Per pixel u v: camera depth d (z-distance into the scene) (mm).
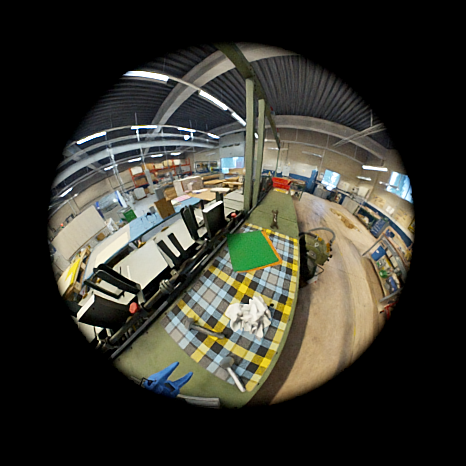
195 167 5082
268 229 556
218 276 322
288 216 693
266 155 5701
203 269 346
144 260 347
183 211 323
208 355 93
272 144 4893
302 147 3824
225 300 245
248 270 338
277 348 97
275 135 870
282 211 769
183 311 200
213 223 480
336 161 2792
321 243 790
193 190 2714
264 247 430
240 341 133
